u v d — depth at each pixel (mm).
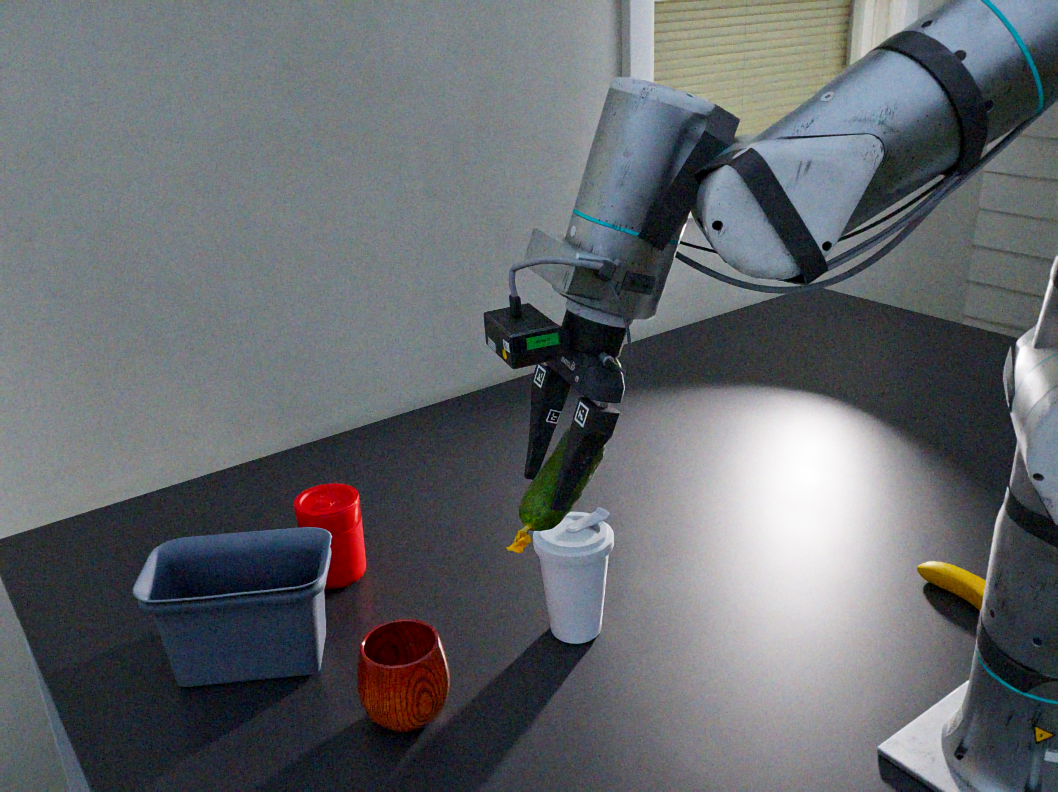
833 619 1207
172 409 1657
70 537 1473
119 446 1621
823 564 1318
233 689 1135
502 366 2059
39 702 1668
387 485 1582
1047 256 2865
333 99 1666
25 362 1496
